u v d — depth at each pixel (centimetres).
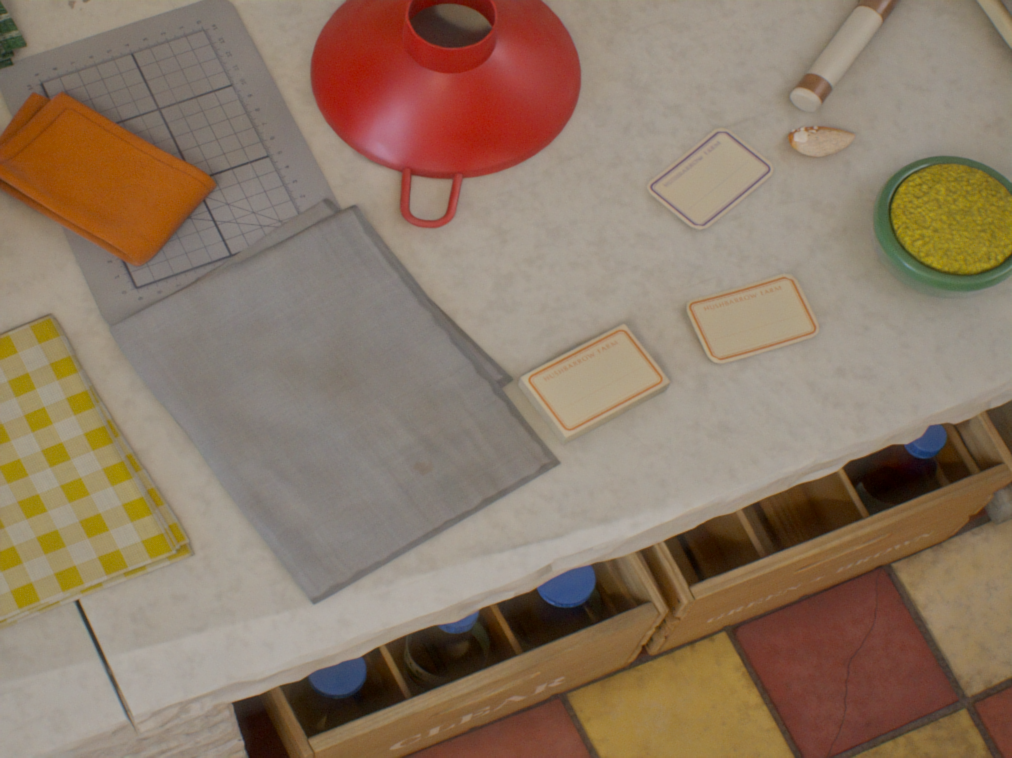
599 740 169.7
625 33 110.6
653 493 99.0
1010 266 102.1
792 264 104.8
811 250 105.2
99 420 99.2
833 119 108.7
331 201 104.8
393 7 107.4
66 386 99.9
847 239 105.5
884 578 176.7
